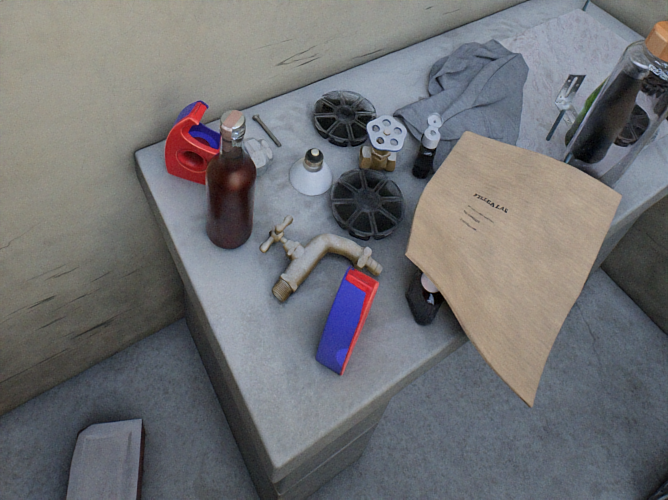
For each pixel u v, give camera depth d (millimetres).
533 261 712
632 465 1118
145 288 1090
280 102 942
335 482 1054
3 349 960
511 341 665
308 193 809
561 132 948
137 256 1013
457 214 741
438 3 1061
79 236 895
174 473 1042
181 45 776
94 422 1090
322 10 893
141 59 752
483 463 1097
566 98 995
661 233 1262
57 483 1016
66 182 810
